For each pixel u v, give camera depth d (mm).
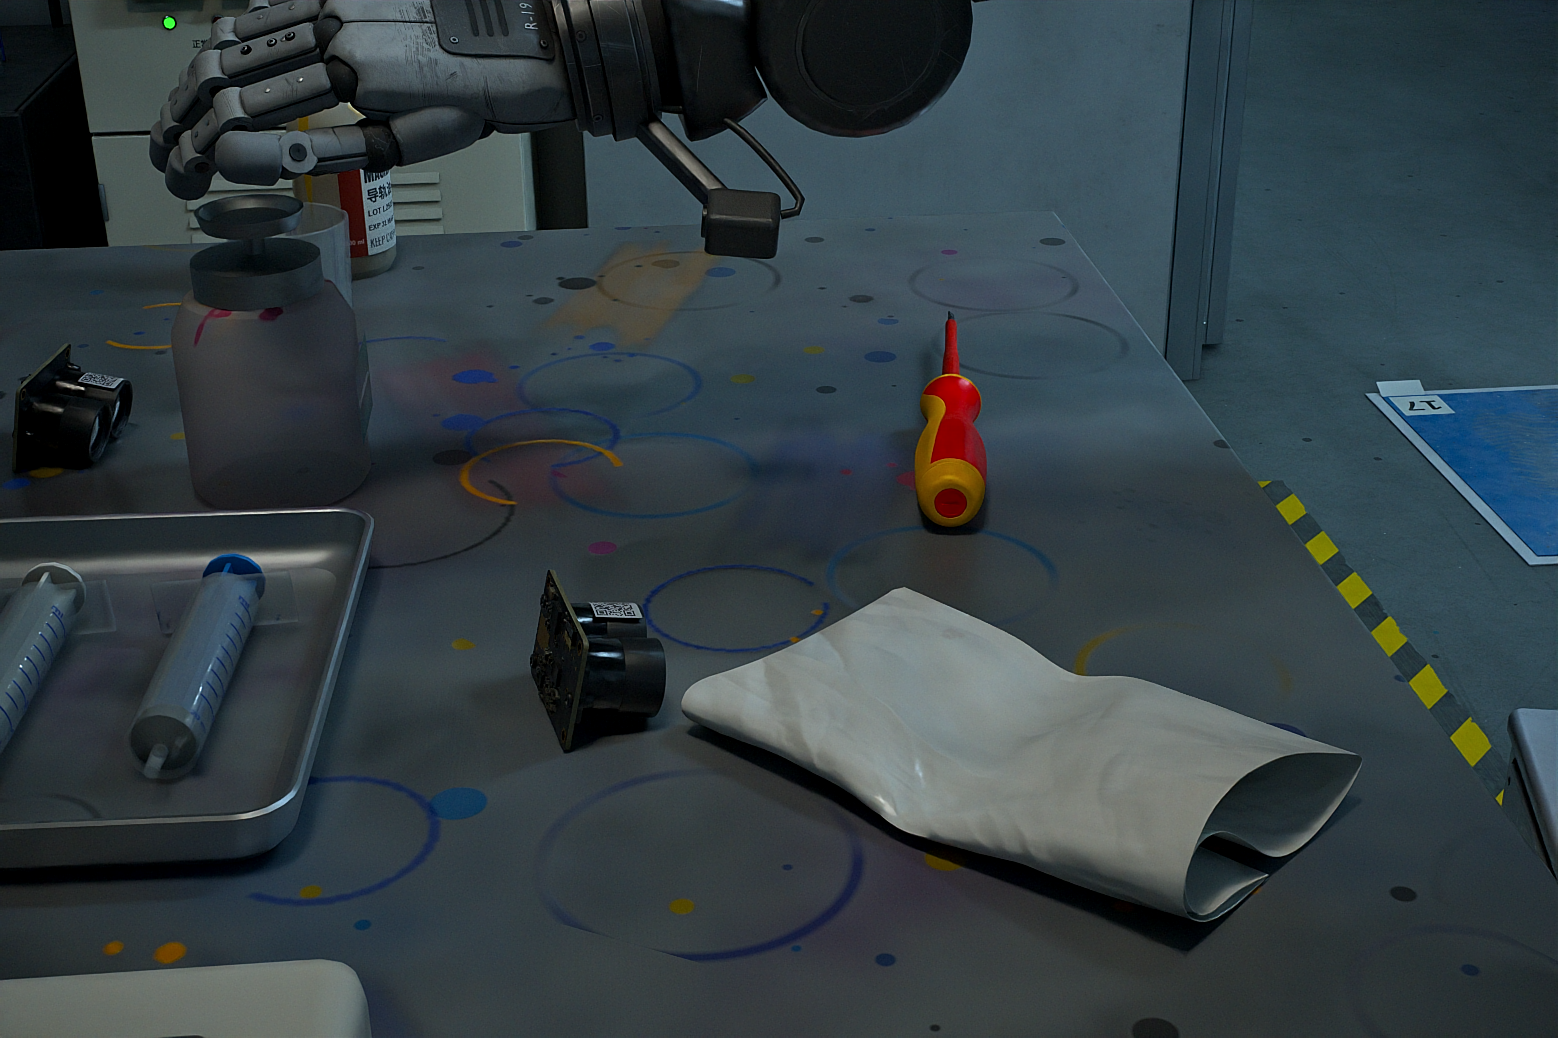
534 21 692
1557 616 2489
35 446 765
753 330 898
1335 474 2882
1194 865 518
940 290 944
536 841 539
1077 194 2719
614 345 881
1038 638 638
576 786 564
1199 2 2960
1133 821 499
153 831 517
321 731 578
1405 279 3657
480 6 690
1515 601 2526
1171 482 745
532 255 999
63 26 2788
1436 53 5318
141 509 733
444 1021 473
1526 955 491
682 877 524
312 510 685
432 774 570
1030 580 675
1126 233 2749
